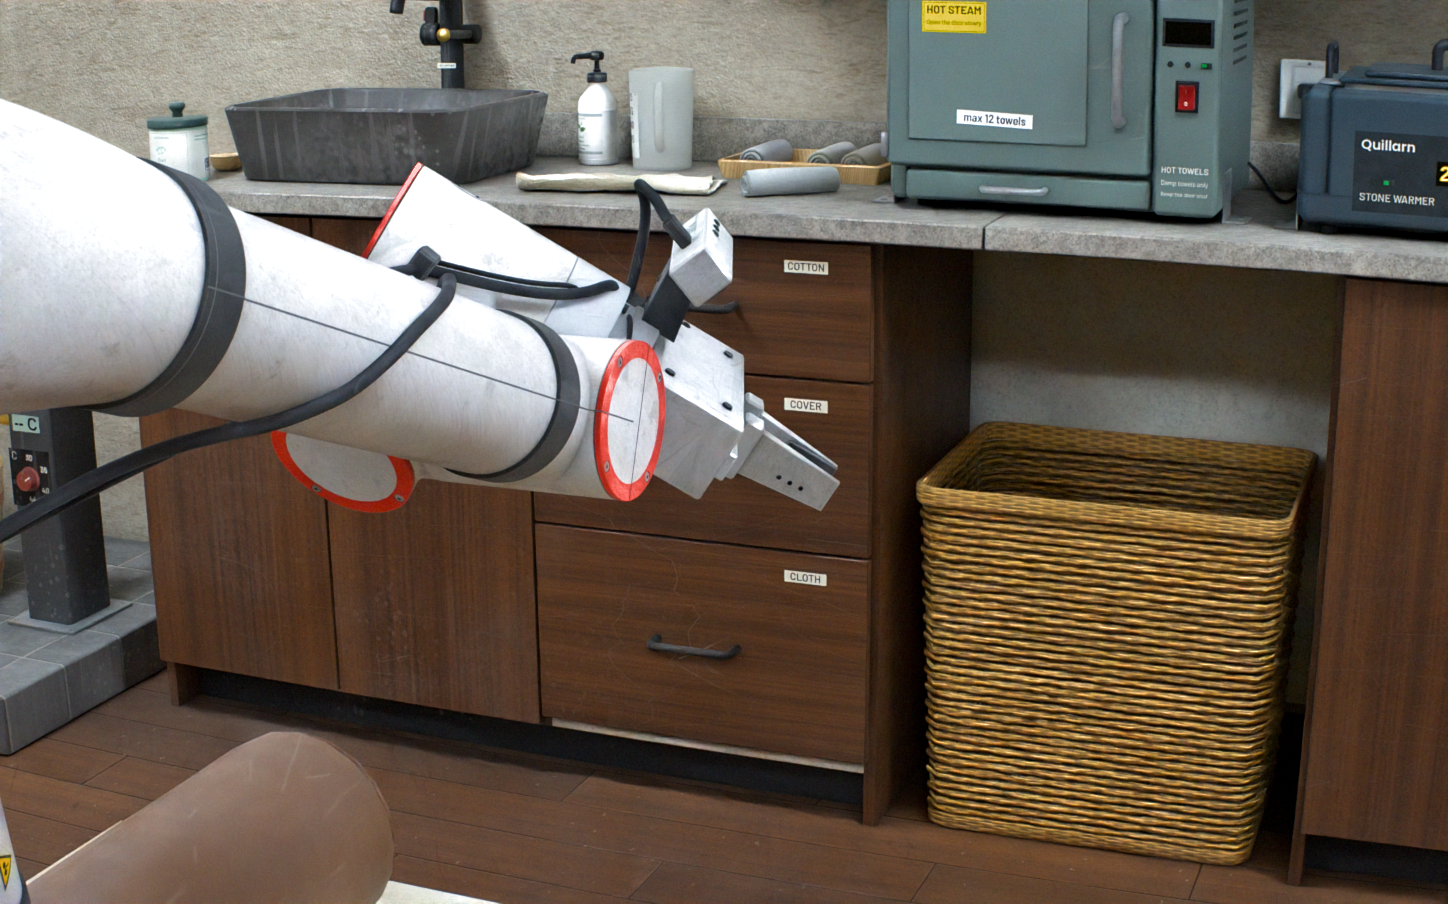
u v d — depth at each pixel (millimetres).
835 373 2640
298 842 1264
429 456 868
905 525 2805
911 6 2553
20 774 2961
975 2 2520
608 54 3176
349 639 3043
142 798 2889
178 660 3186
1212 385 2934
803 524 2711
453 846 2752
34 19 3585
